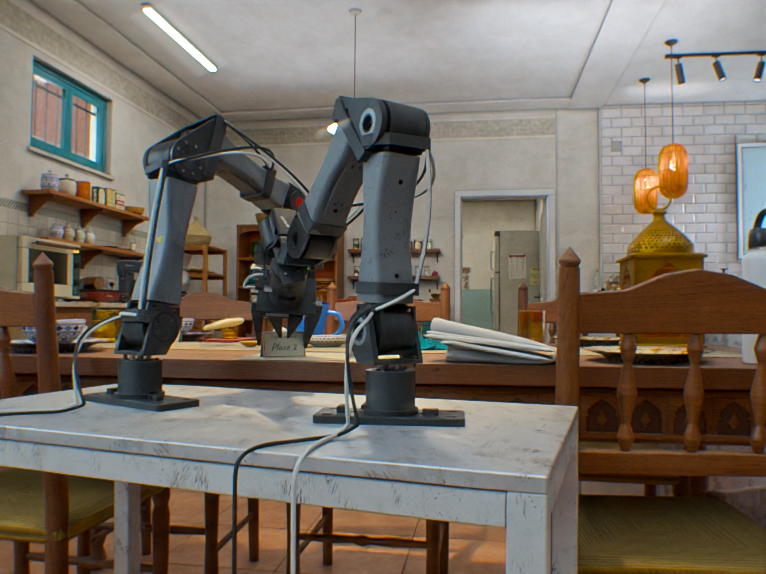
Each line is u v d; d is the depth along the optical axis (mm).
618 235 6610
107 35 4970
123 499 1213
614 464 995
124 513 1211
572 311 977
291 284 1045
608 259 6617
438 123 6921
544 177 6739
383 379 808
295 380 1188
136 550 1227
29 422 794
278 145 7182
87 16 4641
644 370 1096
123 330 978
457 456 628
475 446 676
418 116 834
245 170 1108
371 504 608
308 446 671
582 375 1111
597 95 6303
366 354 815
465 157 6869
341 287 6912
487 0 4445
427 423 794
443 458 620
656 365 1123
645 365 1123
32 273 3662
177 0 4459
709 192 6488
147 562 2125
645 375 1095
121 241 5582
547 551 553
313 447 651
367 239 839
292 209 1191
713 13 4577
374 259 826
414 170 841
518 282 7943
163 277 974
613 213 6625
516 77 5912
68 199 4572
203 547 2270
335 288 2183
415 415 816
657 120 6583
